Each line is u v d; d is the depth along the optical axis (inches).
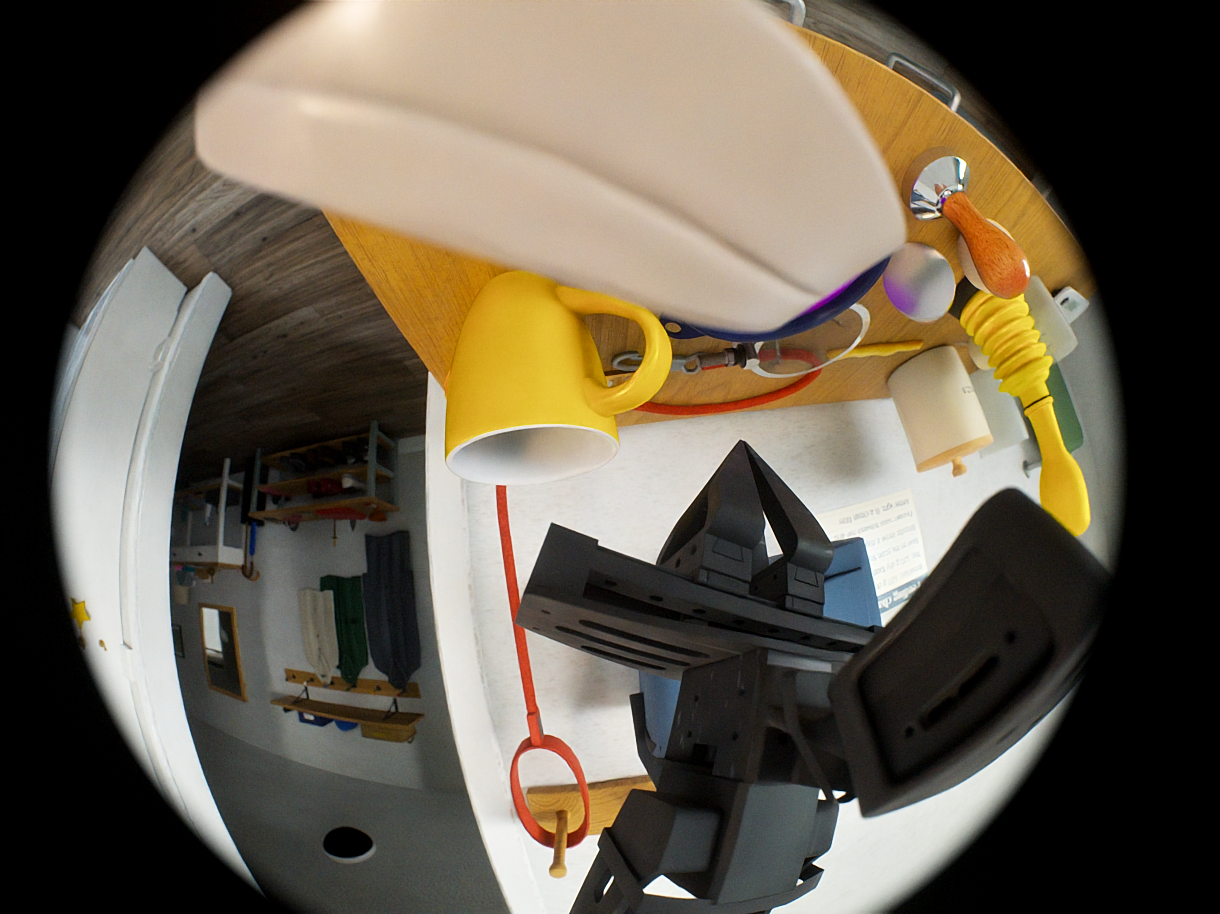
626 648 4.25
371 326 46.71
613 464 17.66
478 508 17.07
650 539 16.56
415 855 34.07
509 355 6.03
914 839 8.60
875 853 9.04
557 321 6.61
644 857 1.98
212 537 77.21
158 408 19.90
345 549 77.56
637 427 18.23
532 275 7.29
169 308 22.58
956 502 16.57
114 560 13.99
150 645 13.80
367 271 6.39
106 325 12.39
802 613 4.18
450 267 6.97
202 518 79.04
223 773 35.58
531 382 5.86
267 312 36.42
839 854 9.73
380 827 40.31
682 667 4.28
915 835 8.76
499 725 13.90
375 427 73.53
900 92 2.52
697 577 4.17
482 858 36.36
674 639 3.39
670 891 10.17
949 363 11.45
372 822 41.32
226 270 26.75
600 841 2.72
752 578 5.25
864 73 2.49
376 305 43.07
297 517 70.11
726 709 3.07
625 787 12.29
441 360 10.19
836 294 6.89
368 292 40.37
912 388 13.13
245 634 68.68
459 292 7.77
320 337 45.27
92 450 12.25
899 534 16.10
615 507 17.03
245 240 24.72
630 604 4.77
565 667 14.83
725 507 4.46
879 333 11.07
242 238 24.24
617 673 14.72
